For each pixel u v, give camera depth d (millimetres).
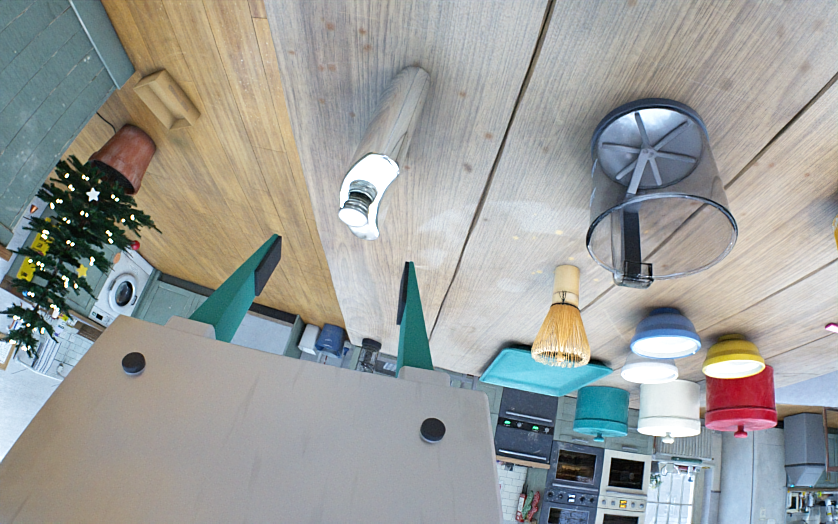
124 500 57
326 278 2857
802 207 241
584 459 3795
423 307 625
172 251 3271
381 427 89
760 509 3244
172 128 1546
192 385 84
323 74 266
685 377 649
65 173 1481
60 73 998
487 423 97
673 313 423
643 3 168
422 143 309
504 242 406
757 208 261
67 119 1094
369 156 209
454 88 254
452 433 92
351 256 524
